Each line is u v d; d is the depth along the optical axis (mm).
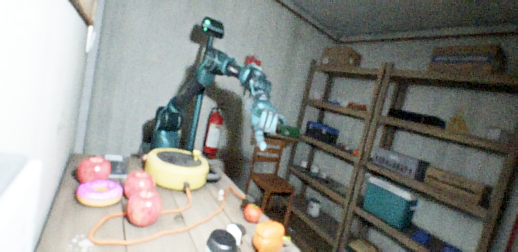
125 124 1948
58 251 447
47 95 359
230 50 2364
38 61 285
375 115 2258
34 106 297
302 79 3032
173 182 803
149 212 570
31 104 283
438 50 1946
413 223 2272
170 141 1304
